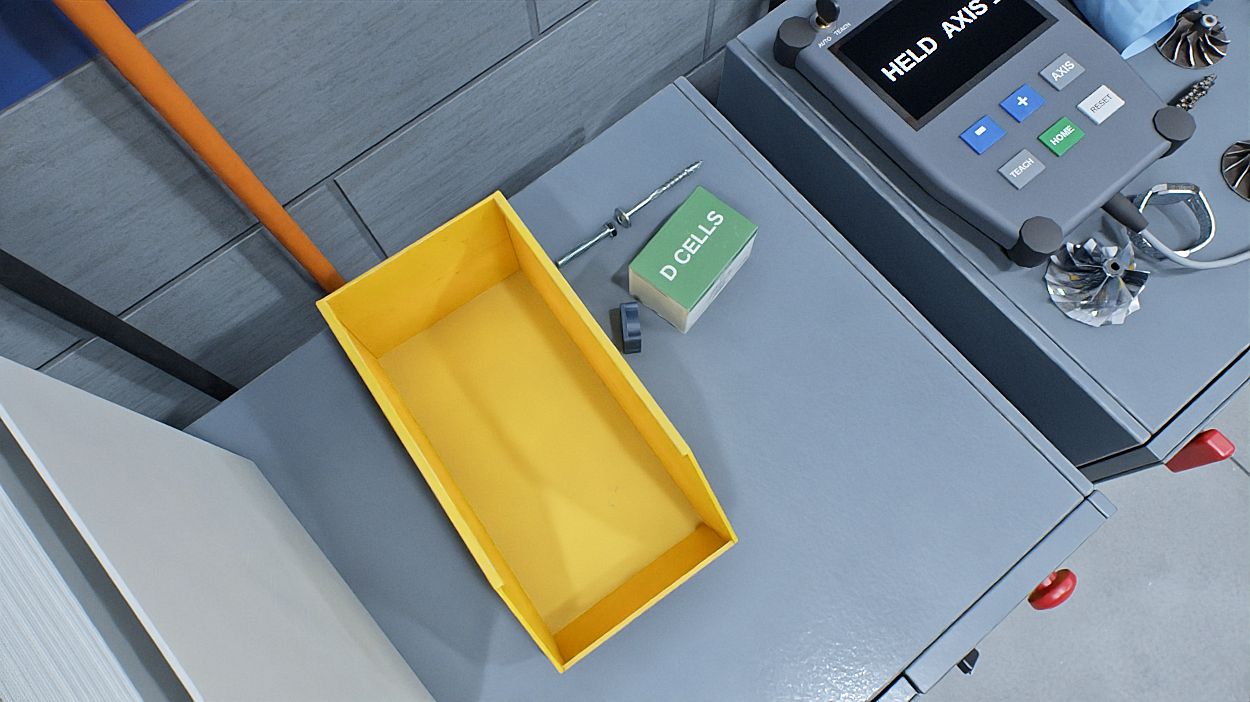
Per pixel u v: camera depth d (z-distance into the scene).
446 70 0.650
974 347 0.740
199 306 0.672
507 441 0.641
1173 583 1.517
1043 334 0.665
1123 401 0.647
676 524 0.619
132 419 0.479
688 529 0.618
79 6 0.389
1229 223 0.693
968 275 0.682
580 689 0.587
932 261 0.708
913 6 0.710
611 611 0.584
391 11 0.566
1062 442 0.723
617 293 0.682
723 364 0.661
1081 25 0.702
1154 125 0.670
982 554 0.612
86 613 0.334
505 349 0.665
